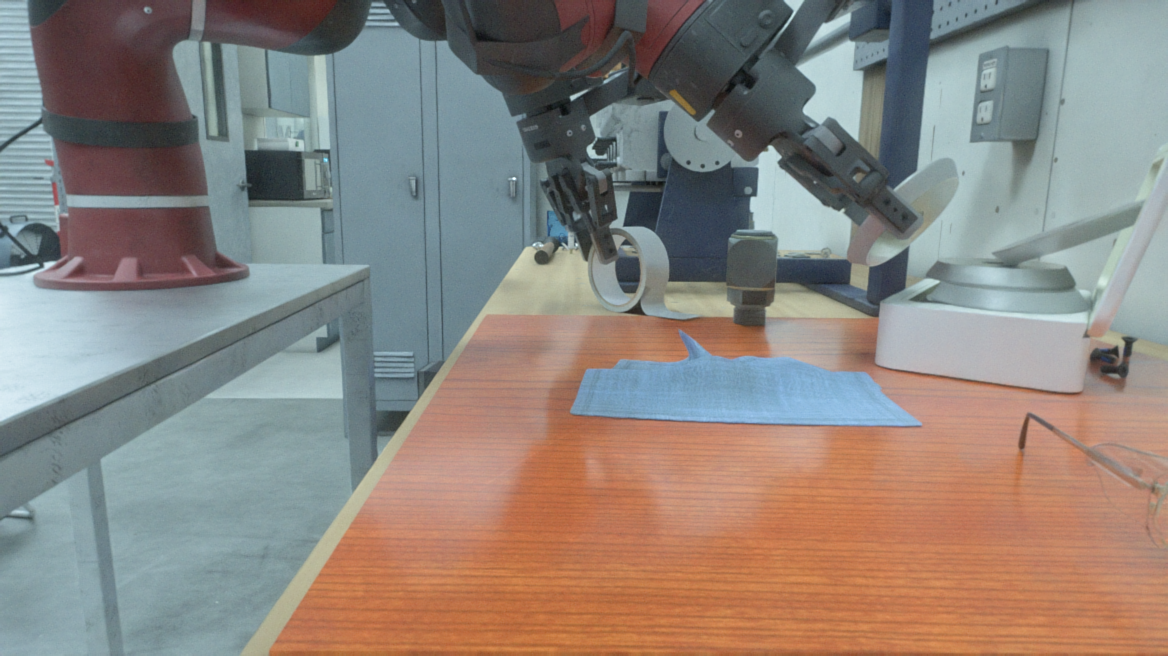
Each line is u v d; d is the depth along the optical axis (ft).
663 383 1.628
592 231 2.624
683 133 3.081
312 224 14.481
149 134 2.513
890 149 2.591
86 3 2.260
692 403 1.544
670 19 1.777
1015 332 1.702
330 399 11.842
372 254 9.600
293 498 8.161
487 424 1.413
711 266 3.249
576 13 1.612
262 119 16.196
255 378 12.995
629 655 0.735
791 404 1.551
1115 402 1.614
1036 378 1.693
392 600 0.818
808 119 1.784
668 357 1.976
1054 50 2.876
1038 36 2.975
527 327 2.357
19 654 5.445
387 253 9.600
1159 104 2.358
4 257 17.388
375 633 0.758
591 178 2.461
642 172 3.335
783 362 1.920
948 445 1.332
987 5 3.225
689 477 1.171
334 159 9.359
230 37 2.508
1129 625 0.789
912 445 1.329
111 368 1.469
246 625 5.835
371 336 3.348
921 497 1.107
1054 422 1.471
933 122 3.834
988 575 0.887
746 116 1.813
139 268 2.533
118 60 2.382
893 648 0.745
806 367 1.870
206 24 2.418
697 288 3.359
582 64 1.879
